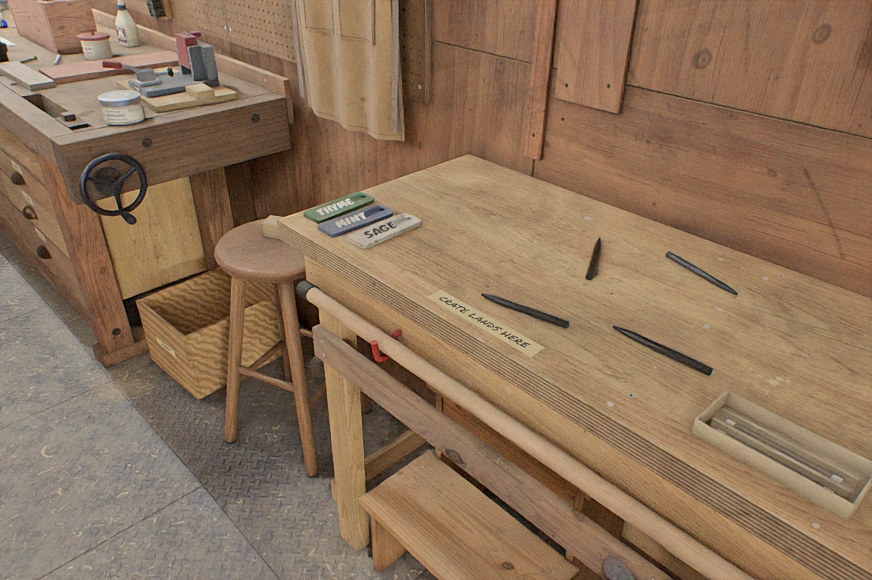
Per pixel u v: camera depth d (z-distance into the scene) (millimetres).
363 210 1216
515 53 1301
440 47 1441
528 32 1262
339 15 1507
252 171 2298
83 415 2043
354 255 1089
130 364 2254
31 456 1902
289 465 1874
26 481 1825
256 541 1663
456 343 935
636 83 1139
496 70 1351
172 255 2337
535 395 851
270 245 1674
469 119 1455
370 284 1046
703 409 781
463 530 1404
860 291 1000
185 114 1709
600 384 817
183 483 1818
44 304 2560
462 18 1367
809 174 992
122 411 2058
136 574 1586
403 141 1646
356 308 1167
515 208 1247
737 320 938
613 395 800
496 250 1107
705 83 1054
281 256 1624
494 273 1043
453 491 1492
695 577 1417
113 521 1713
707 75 1048
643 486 812
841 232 990
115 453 1911
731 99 1034
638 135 1171
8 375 2203
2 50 2107
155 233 2262
